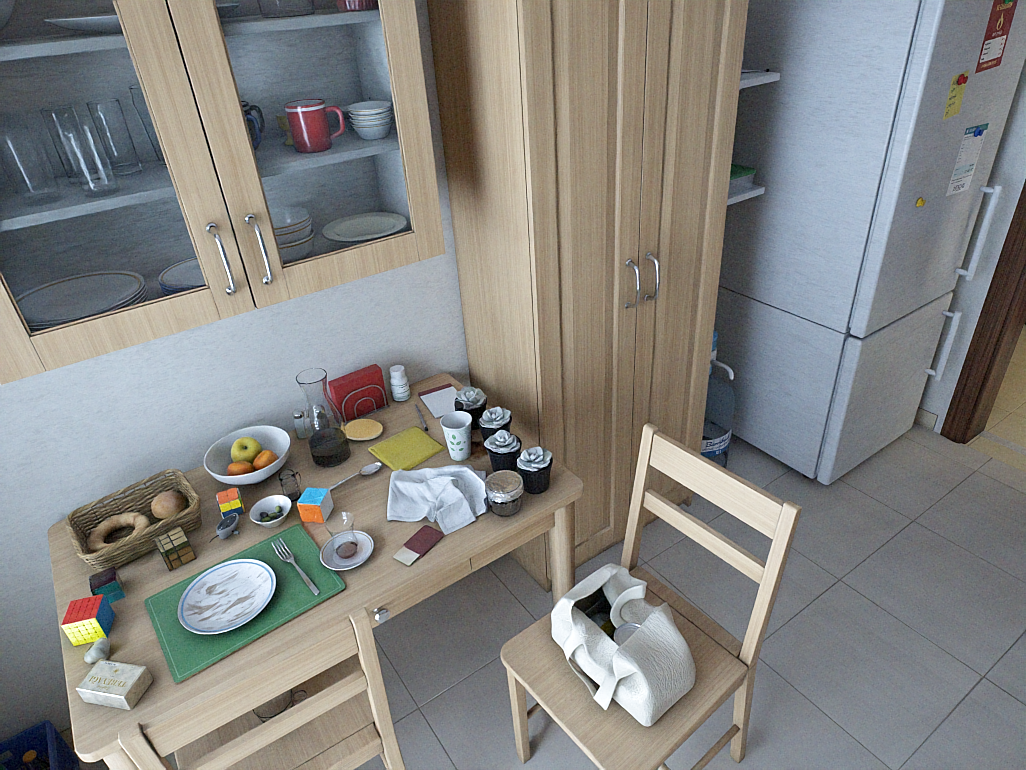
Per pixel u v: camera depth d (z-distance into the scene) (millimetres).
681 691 1436
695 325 2133
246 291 1355
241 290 1349
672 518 1602
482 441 1788
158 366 1630
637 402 2109
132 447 1673
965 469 2686
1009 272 2443
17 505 1575
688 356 2171
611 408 2059
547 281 1689
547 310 1729
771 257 2435
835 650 2037
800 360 2487
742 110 2324
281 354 1800
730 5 1666
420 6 1640
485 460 1720
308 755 1392
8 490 1550
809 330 2409
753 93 2267
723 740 1648
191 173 1213
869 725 1837
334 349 1885
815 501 2584
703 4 1617
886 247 2086
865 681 1946
